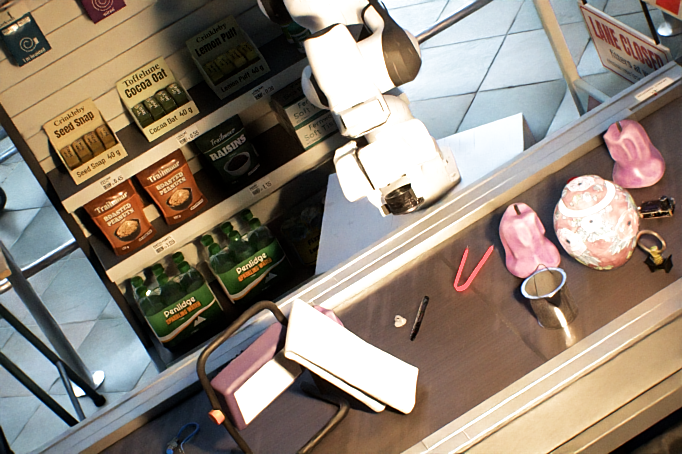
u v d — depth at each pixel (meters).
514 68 5.177
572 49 5.117
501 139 3.526
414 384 2.608
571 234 2.616
